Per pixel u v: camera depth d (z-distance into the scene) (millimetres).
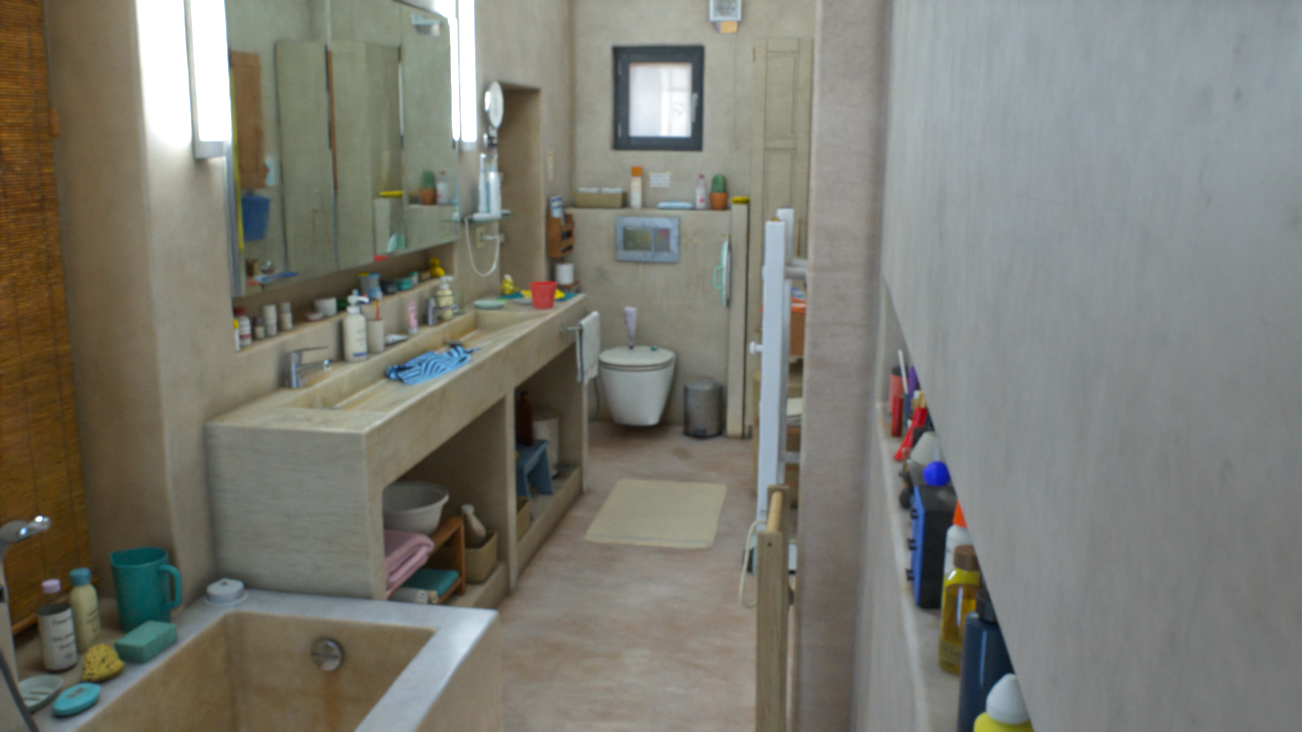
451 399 2994
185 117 2371
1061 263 448
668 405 5849
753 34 5577
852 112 2105
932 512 1185
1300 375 214
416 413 2742
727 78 5644
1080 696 381
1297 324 216
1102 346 374
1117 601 340
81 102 2232
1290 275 220
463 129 4101
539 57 5165
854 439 2237
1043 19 507
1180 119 297
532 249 5404
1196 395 275
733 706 2958
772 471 2298
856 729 2303
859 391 2215
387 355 3332
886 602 1502
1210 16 274
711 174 5759
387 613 2441
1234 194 254
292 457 2480
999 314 609
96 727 1998
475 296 4392
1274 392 226
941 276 943
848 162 2126
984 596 913
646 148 5906
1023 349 528
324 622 2420
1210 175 271
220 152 2416
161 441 2364
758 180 5306
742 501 4640
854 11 2066
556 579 3803
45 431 2409
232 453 2504
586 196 5717
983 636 901
